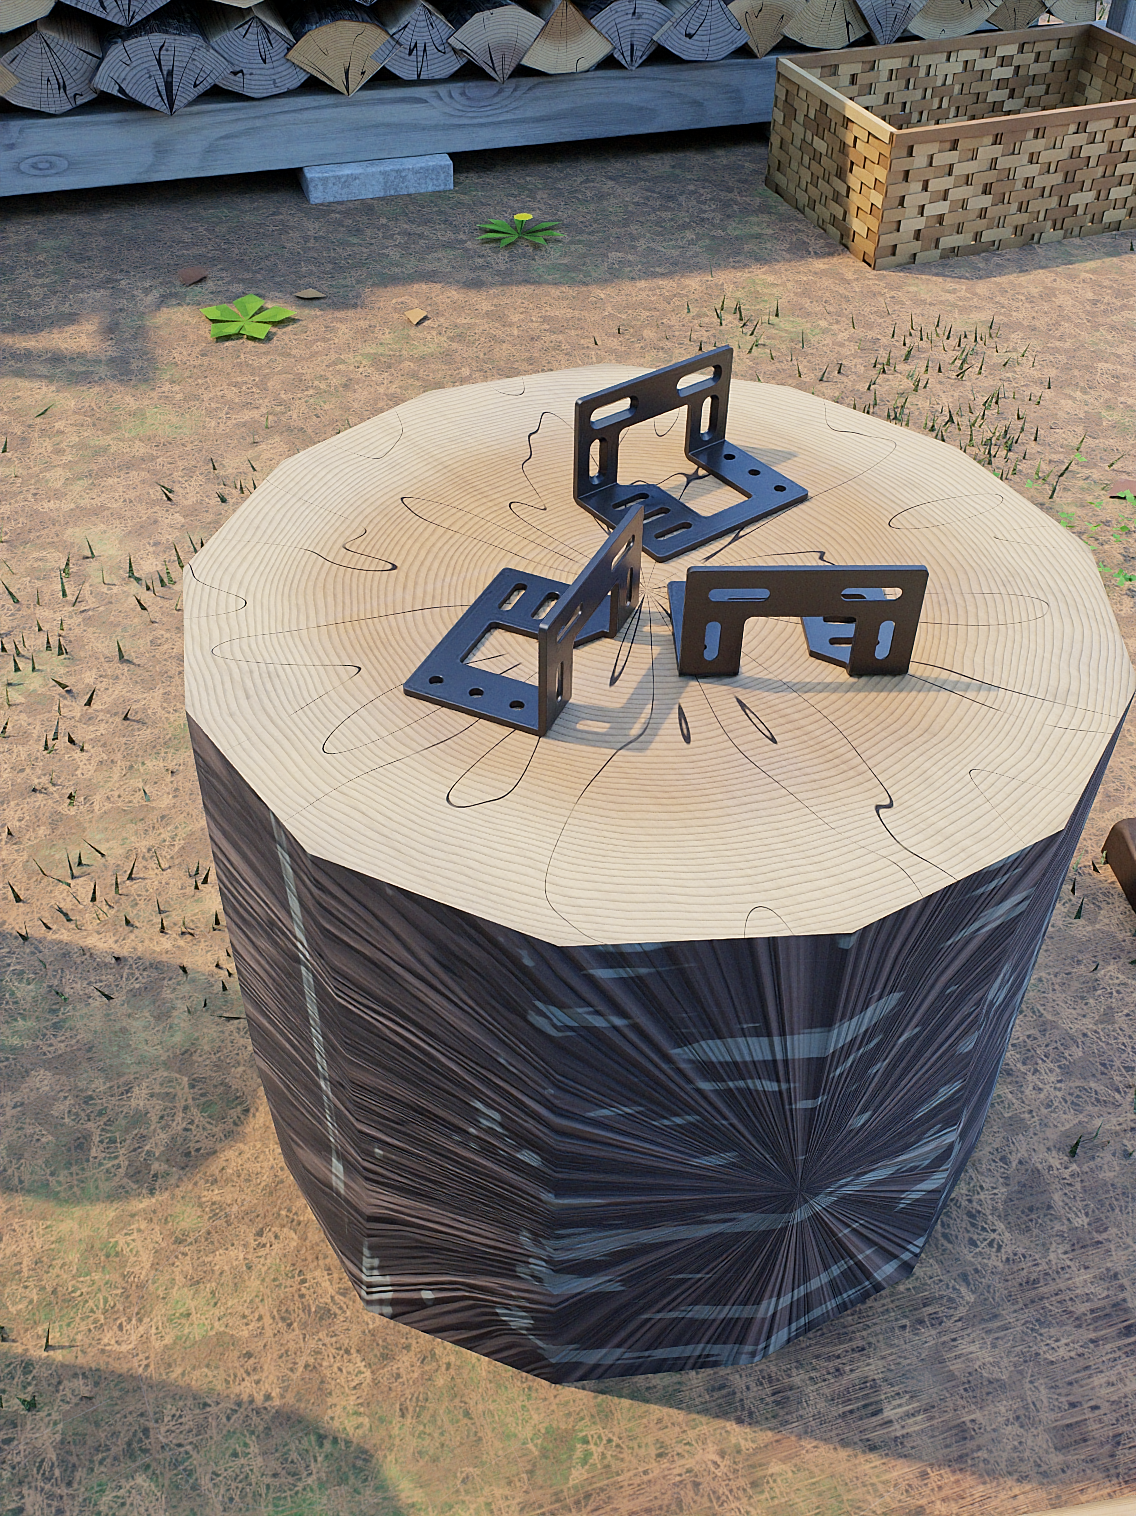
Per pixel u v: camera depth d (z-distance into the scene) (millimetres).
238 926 723
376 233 1909
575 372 881
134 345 1667
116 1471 751
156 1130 901
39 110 1862
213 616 695
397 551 738
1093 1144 904
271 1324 810
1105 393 1617
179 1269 833
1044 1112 920
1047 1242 854
